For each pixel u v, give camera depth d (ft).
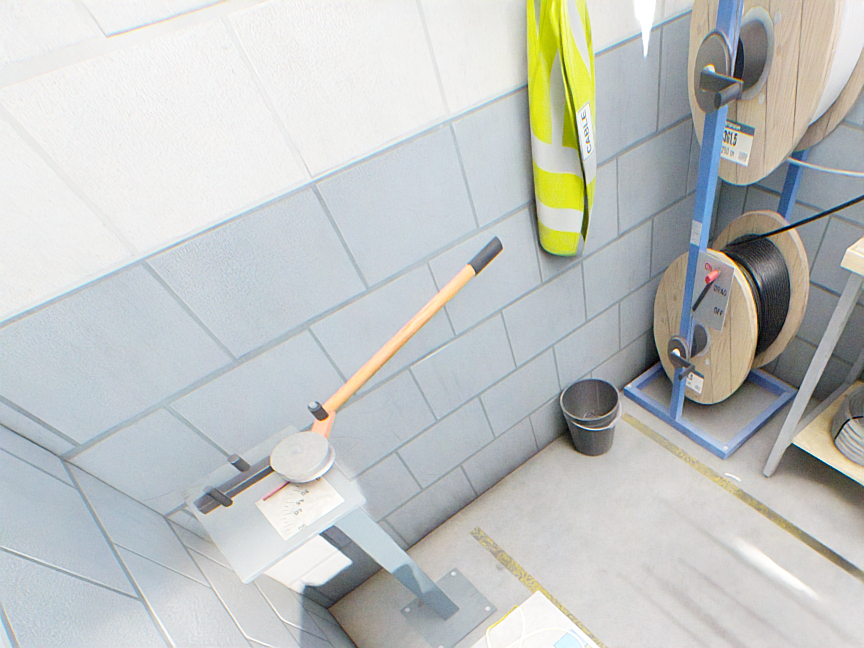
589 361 6.326
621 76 4.081
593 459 6.752
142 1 2.225
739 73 3.482
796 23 3.278
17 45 2.082
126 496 3.501
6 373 2.697
